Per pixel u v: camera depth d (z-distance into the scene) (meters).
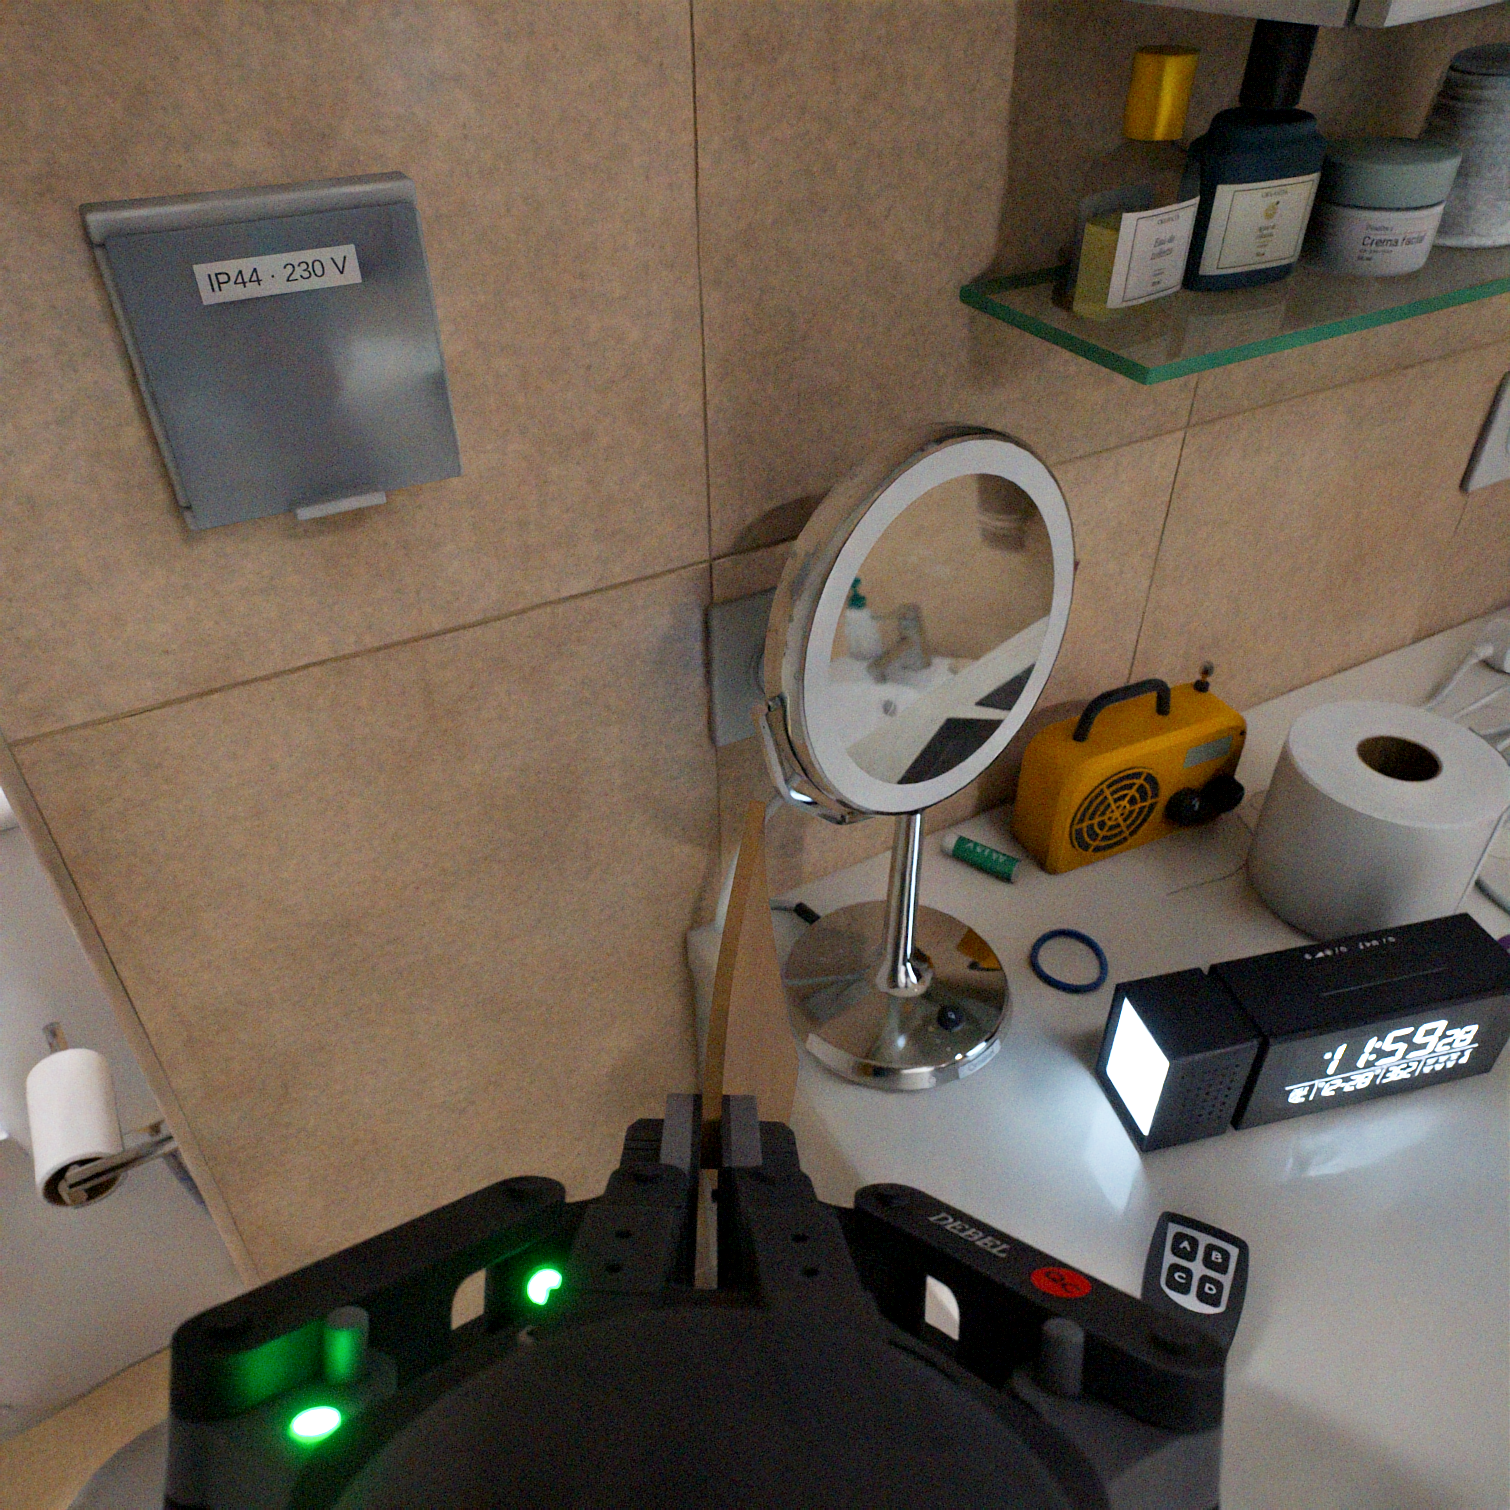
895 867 0.598
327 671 0.504
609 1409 0.090
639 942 0.691
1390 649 0.936
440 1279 0.163
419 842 0.575
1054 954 0.687
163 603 0.457
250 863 0.536
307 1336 0.147
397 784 0.551
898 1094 0.612
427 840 0.577
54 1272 1.202
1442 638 0.946
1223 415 0.695
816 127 0.483
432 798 0.565
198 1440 0.139
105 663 0.458
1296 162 0.511
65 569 0.434
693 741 0.627
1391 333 0.730
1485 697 0.873
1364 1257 0.545
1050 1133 0.595
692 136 0.460
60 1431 1.288
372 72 0.399
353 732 0.525
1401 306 0.523
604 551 0.538
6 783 0.467
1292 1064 0.567
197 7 0.369
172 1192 1.232
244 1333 0.144
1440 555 0.897
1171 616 0.775
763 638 0.602
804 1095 0.612
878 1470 0.086
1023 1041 0.638
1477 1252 0.548
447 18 0.401
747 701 0.620
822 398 0.552
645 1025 0.735
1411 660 0.922
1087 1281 0.163
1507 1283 0.537
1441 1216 0.561
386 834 0.563
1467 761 0.669
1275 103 0.498
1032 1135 0.594
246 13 0.375
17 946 0.913
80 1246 1.205
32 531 0.422
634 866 0.656
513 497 0.503
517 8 0.409
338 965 0.591
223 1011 0.572
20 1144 1.035
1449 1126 0.598
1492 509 0.898
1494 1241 0.552
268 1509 0.133
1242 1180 0.575
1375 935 0.603
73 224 0.382
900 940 0.625
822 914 0.712
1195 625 0.793
